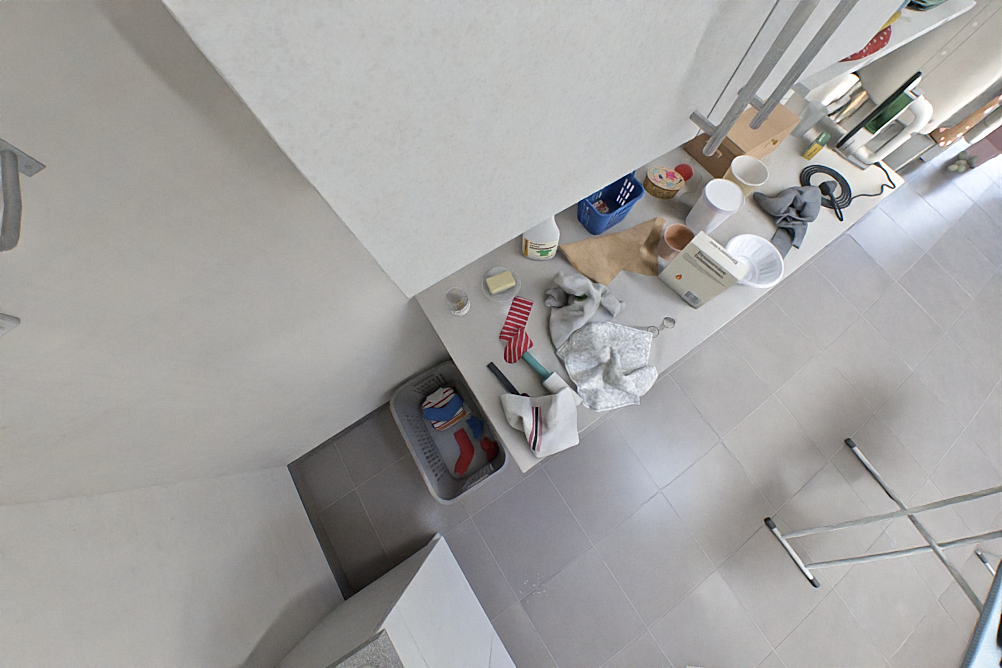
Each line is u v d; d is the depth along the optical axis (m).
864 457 1.555
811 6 0.188
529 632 1.368
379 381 1.323
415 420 1.575
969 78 0.824
